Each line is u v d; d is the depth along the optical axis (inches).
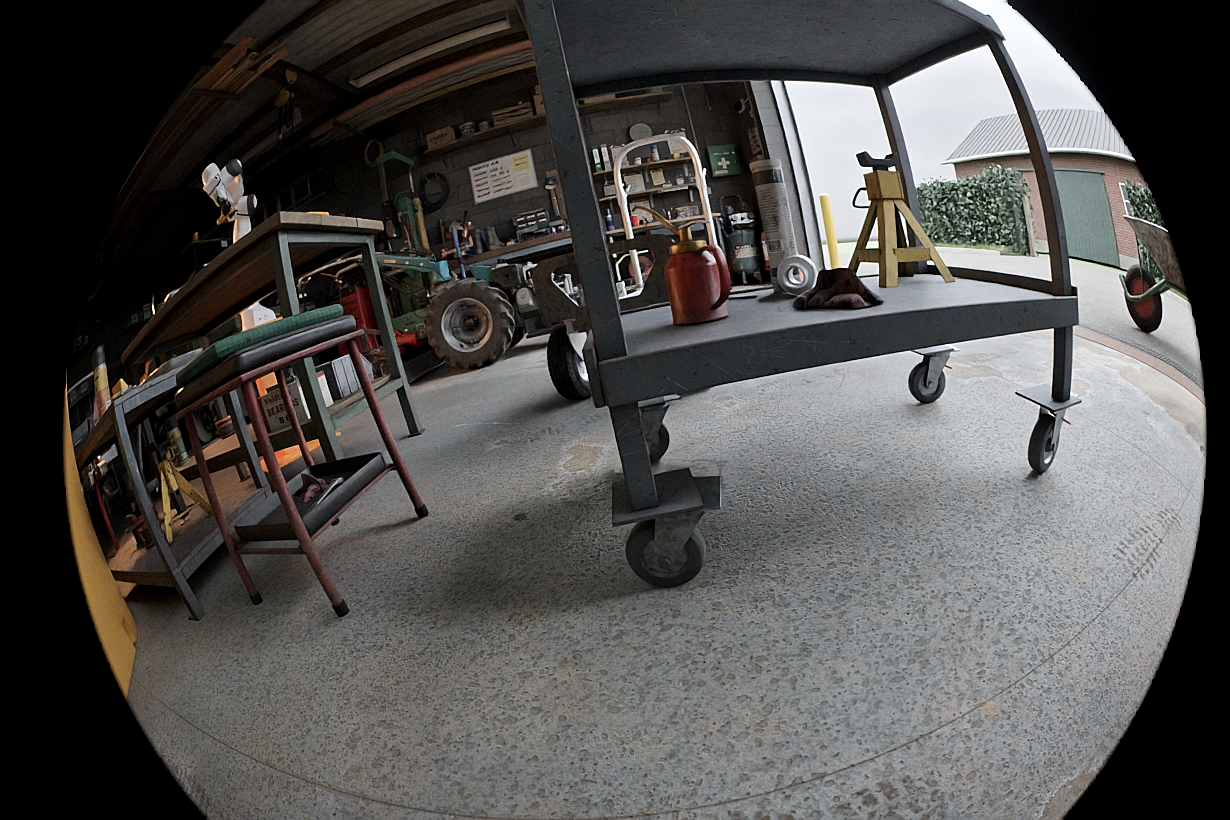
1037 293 19.38
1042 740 7.88
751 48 23.82
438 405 78.27
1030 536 17.71
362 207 172.15
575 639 20.43
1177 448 14.62
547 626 21.60
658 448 37.13
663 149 173.02
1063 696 8.87
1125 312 57.38
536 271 51.38
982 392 36.15
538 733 15.39
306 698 17.03
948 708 11.68
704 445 38.70
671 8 17.55
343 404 46.21
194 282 31.56
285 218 31.92
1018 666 11.58
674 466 36.10
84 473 34.18
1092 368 34.31
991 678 11.85
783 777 11.70
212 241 103.61
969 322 17.09
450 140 155.98
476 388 84.71
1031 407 30.59
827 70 27.41
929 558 19.48
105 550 43.86
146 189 54.09
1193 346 26.68
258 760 12.02
